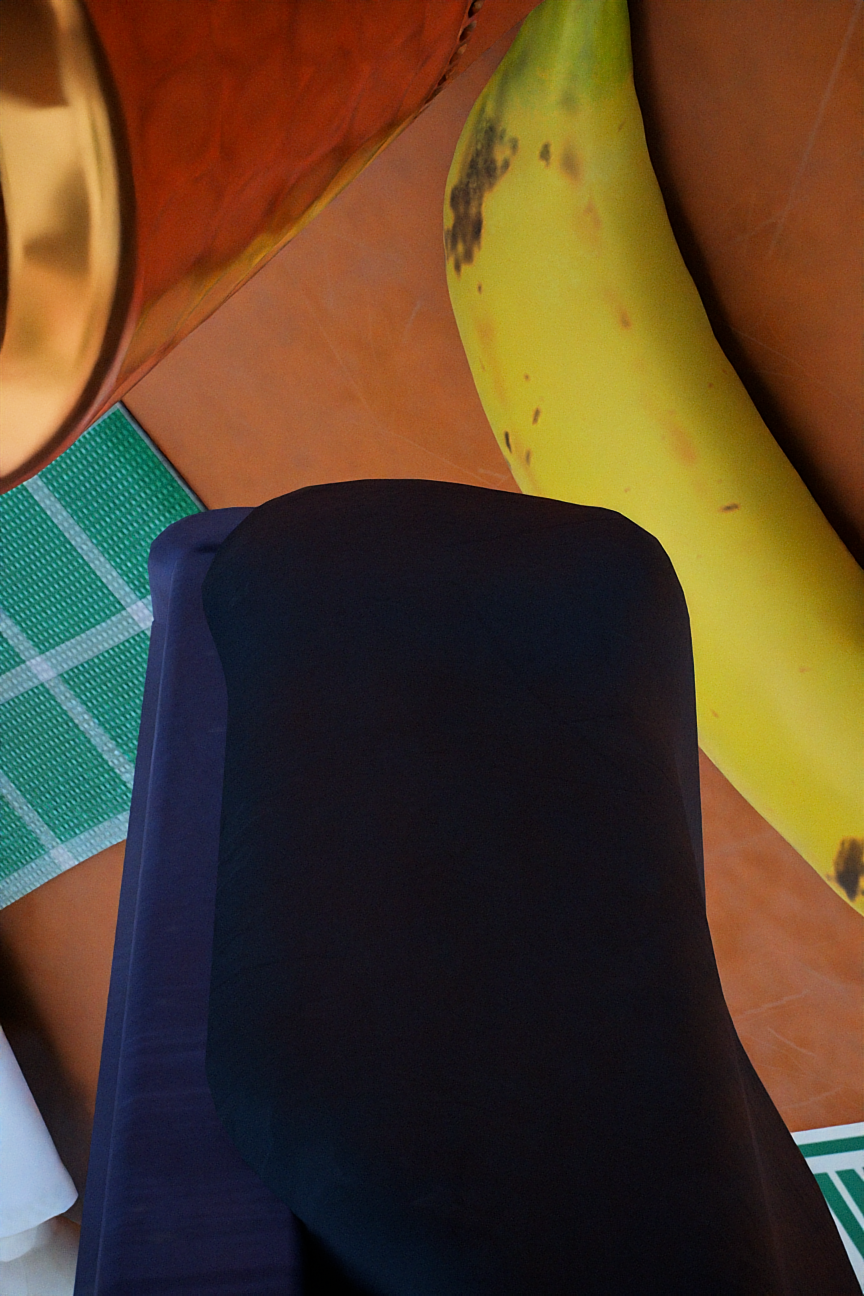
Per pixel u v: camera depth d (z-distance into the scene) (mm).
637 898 73
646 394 445
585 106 434
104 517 550
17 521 563
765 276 452
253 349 513
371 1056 65
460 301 451
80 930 618
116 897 606
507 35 454
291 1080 64
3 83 214
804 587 452
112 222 221
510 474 497
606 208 439
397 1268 60
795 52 430
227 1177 63
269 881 72
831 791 458
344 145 247
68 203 219
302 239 495
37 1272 642
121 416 535
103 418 537
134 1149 64
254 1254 61
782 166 441
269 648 82
